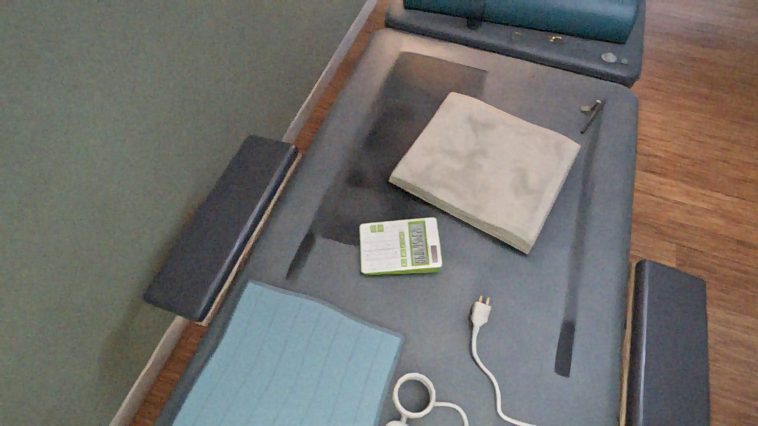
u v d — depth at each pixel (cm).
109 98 81.2
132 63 83.8
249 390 65.8
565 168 83.0
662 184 161.7
